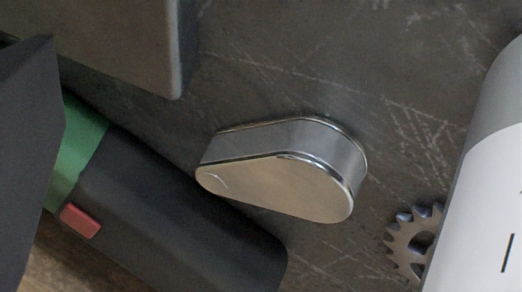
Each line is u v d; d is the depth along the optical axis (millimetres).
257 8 265
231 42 283
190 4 269
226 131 319
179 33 269
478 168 201
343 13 251
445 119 268
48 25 290
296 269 384
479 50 240
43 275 437
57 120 83
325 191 291
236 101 307
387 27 248
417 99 266
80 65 331
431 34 243
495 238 181
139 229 343
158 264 359
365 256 351
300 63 277
